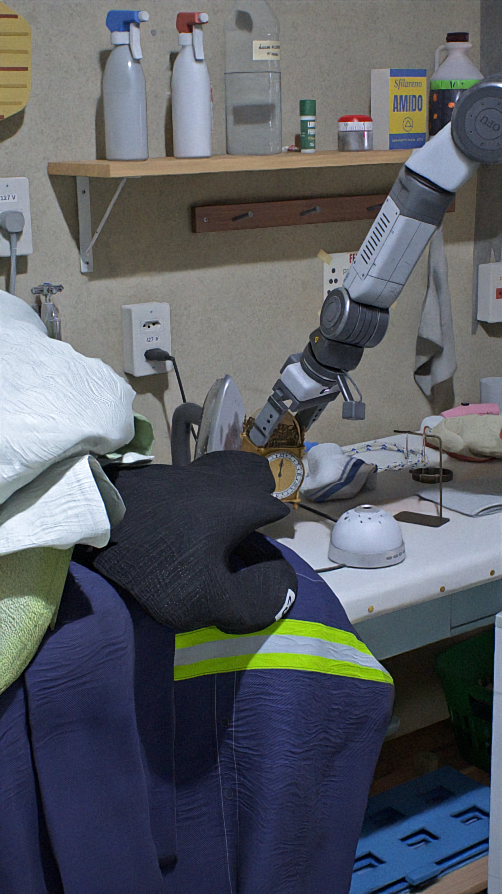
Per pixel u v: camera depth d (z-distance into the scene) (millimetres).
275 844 1435
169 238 2238
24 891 1284
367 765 1587
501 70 2613
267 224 2329
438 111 2435
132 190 2177
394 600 1803
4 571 1242
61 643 1289
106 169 1926
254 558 1463
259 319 2384
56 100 2066
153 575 1332
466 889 2141
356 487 2151
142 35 2132
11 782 1265
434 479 2255
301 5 2305
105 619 1305
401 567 1848
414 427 2669
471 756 2534
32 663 1263
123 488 1444
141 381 2260
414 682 2817
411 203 1638
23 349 1390
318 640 1475
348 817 1571
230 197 2294
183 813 1474
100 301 2182
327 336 1751
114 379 1480
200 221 2245
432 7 2482
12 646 1240
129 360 2211
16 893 1272
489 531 1997
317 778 1505
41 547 1265
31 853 1314
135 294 2219
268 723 1437
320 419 2517
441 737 2661
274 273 2384
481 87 1546
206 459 1626
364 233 2492
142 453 1873
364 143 2266
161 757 1437
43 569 1264
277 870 1439
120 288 2200
